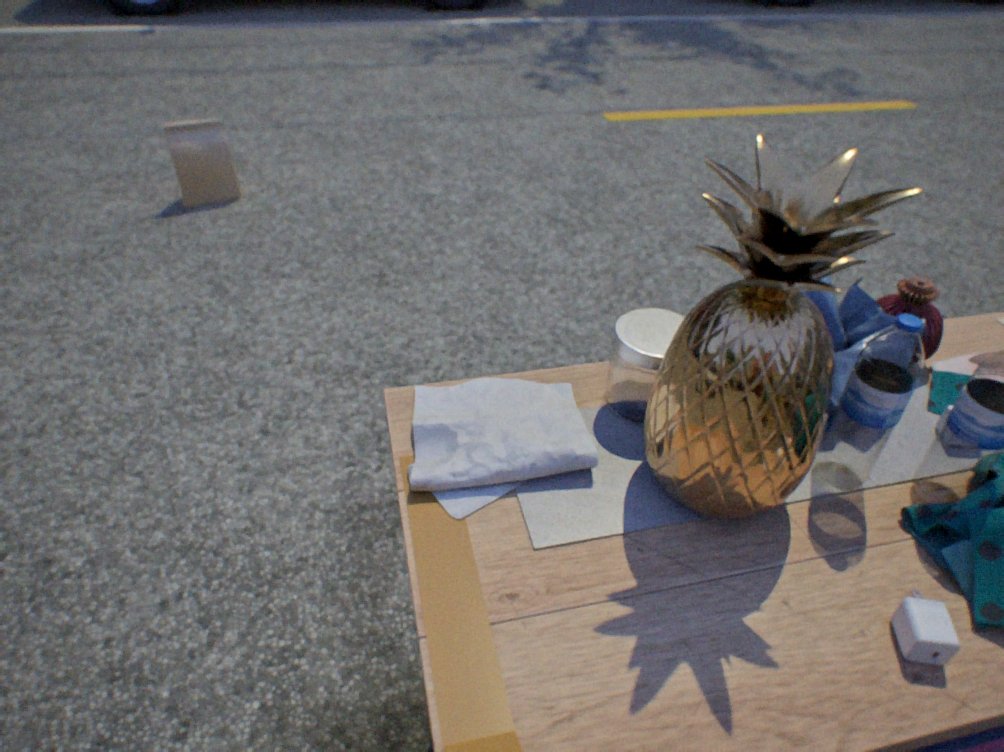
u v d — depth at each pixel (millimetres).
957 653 501
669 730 452
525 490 612
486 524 583
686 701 468
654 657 493
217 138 2648
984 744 1067
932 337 739
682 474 546
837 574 553
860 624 518
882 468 646
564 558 558
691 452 530
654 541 574
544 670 483
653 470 585
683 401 522
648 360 632
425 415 676
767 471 518
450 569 546
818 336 488
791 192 476
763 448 505
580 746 443
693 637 506
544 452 608
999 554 524
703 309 516
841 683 481
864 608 529
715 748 444
